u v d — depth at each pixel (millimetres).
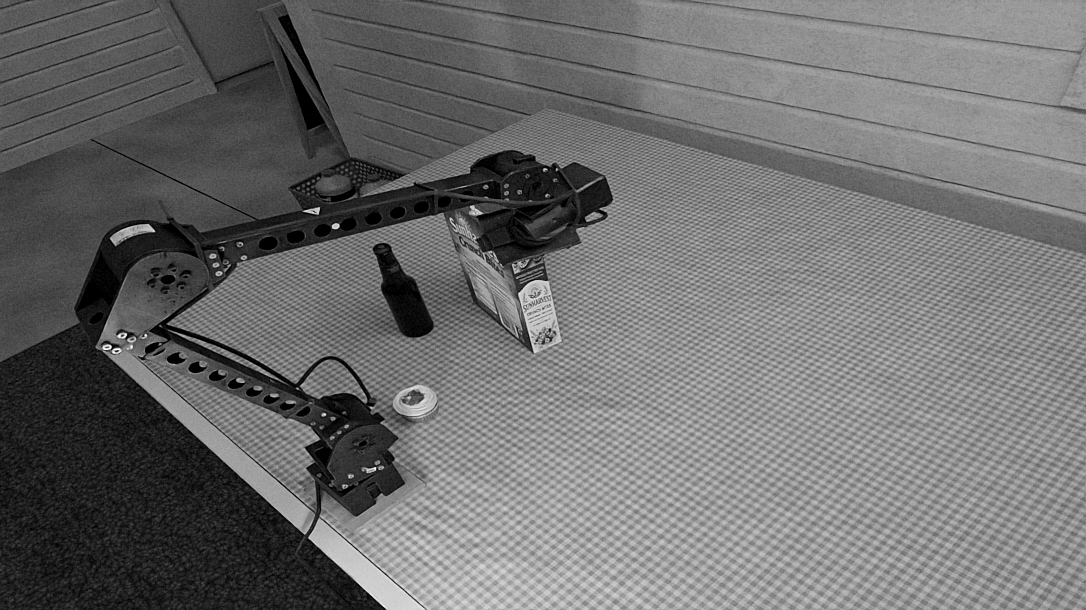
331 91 2953
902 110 1517
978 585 904
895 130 1560
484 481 1106
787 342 1256
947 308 1276
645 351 1278
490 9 2060
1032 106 1359
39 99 3845
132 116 4193
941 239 1421
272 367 1355
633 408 1183
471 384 1264
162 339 761
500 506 1069
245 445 1215
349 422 962
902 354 1206
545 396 1224
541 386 1242
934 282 1330
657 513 1031
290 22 3004
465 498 1086
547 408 1203
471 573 993
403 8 2302
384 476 1064
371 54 2590
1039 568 912
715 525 1007
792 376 1197
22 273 3111
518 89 2227
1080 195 1412
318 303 1487
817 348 1238
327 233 807
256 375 872
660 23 1741
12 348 2722
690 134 1922
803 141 1717
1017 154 1436
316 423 956
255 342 1415
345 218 791
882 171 1646
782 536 983
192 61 4237
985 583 905
